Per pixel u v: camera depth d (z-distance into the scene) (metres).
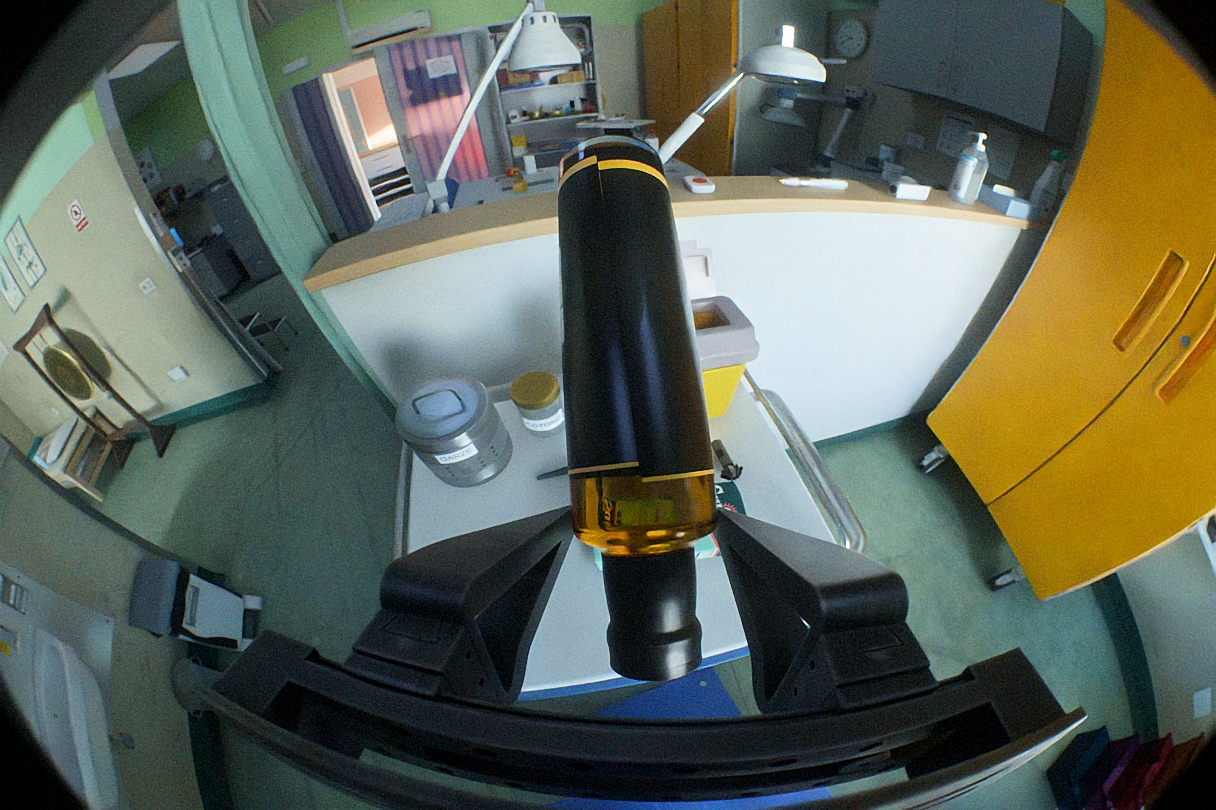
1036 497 0.819
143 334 1.315
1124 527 0.479
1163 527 0.344
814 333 0.909
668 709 0.900
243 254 3.023
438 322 0.667
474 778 0.051
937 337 1.044
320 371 2.066
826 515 1.306
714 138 2.275
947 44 0.735
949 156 1.289
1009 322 0.849
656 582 0.112
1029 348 0.797
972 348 1.158
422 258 0.543
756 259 0.700
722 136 2.167
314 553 1.277
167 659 0.674
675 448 0.114
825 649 0.055
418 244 0.527
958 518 1.210
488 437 0.476
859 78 1.530
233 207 2.581
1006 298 0.954
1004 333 0.879
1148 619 0.479
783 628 0.089
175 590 0.731
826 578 0.066
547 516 0.120
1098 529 0.571
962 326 1.027
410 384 0.769
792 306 0.820
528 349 0.770
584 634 0.381
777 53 0.515
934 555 1.130
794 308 0.826
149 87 1.052
